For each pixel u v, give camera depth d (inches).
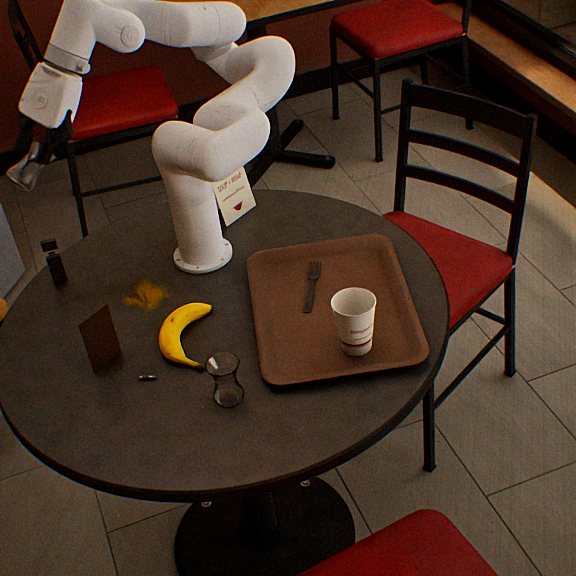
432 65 165.60
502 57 138.51
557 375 102.54
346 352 65.43
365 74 163.79
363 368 63.22
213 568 86.39
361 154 144.07
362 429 59.98
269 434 60.49
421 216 129.22
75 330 70.97
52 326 71.65
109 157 151.62
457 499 90.81
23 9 136.55
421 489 92.22
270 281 73.06
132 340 69.34
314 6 117.05
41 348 69.72
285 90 74.72
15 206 142.65
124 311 72.18
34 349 69.71
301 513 90.04
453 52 160.86
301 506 90.76
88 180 146.52
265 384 64.18
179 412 62.92
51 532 92.82
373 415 60.84
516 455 94.34
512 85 146.21
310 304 70.06
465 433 97.34
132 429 62.13
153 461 59.70
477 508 89.73
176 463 59.36
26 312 73.38
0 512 95.52
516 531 87.22
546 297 113.01
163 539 90.73
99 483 58.96
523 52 139.09
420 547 65.41
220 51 75.52
